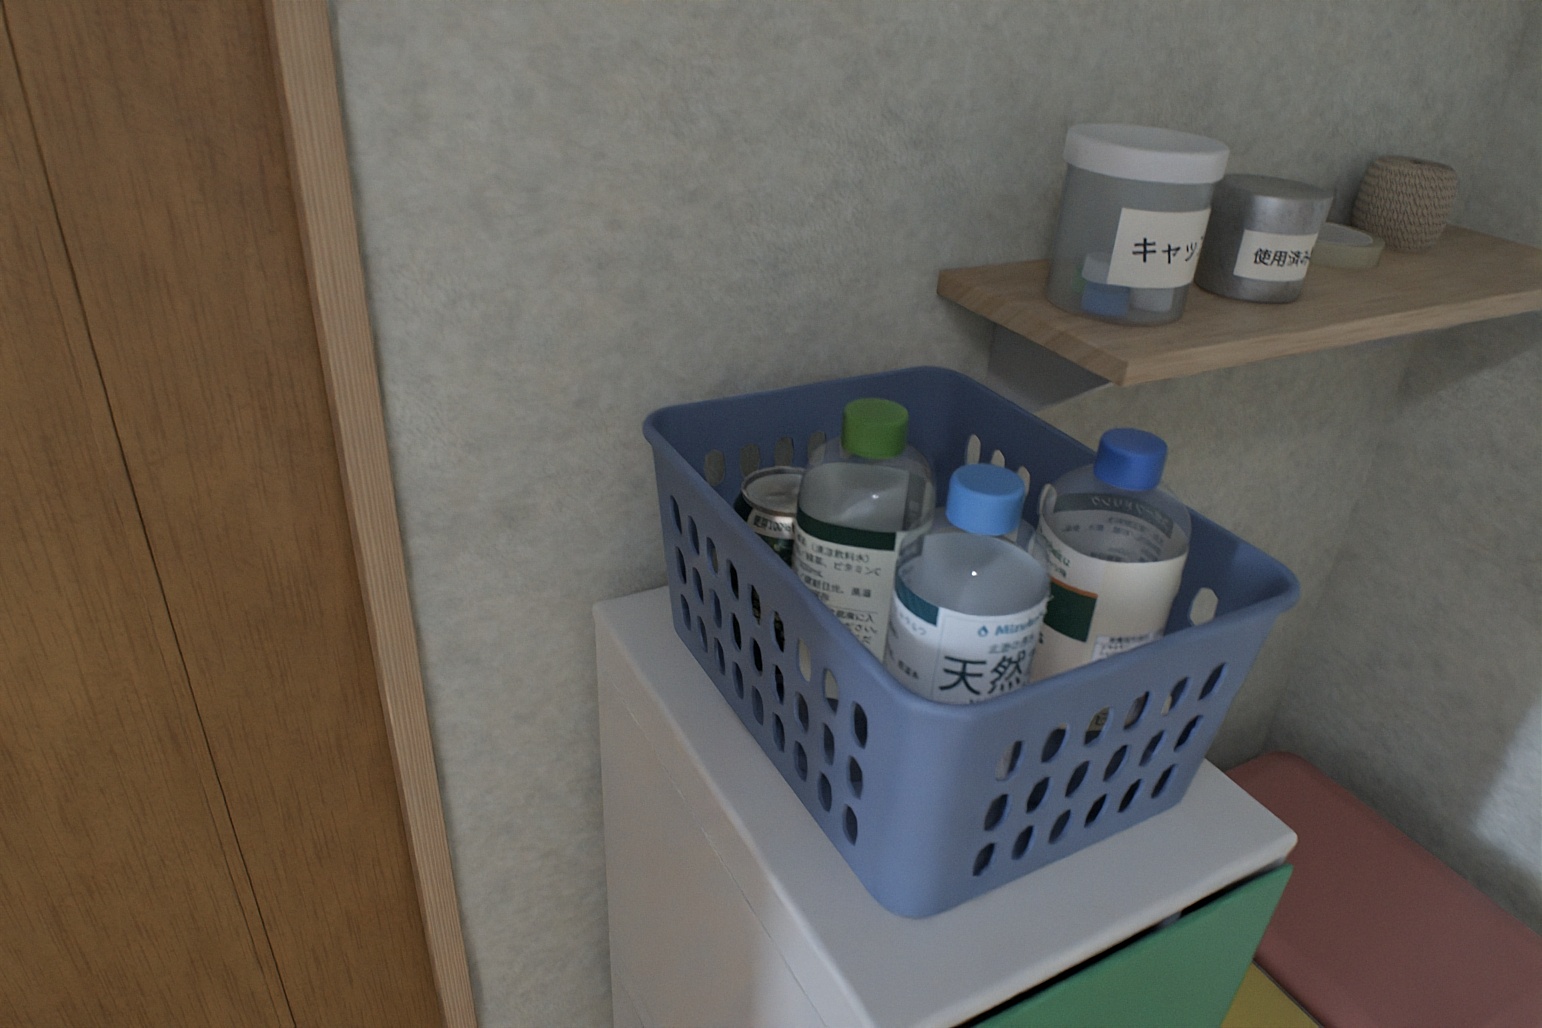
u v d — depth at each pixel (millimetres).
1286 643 1296
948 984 463
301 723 728
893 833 457
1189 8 748
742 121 626
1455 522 1111
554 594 723
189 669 669
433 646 696
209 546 638
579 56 563
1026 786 458
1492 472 1066
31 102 493
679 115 605
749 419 656
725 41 598
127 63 504
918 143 693
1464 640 1127
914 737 417
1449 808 1179
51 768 661
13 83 487
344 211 532
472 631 705
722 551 549
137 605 639
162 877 738
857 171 680
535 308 619
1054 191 769
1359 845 1116
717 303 677
